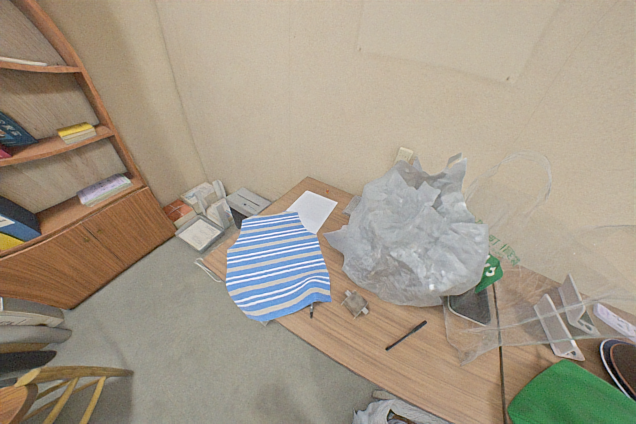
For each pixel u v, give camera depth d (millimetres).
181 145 1412
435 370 377
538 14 324
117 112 940
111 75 832
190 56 956
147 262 1160
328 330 433
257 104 929
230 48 805
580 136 398
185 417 624
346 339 421
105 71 799
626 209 412
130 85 940
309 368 861
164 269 1147
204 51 887
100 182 932
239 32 735
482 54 431
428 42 479
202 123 1275
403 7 454
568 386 298
